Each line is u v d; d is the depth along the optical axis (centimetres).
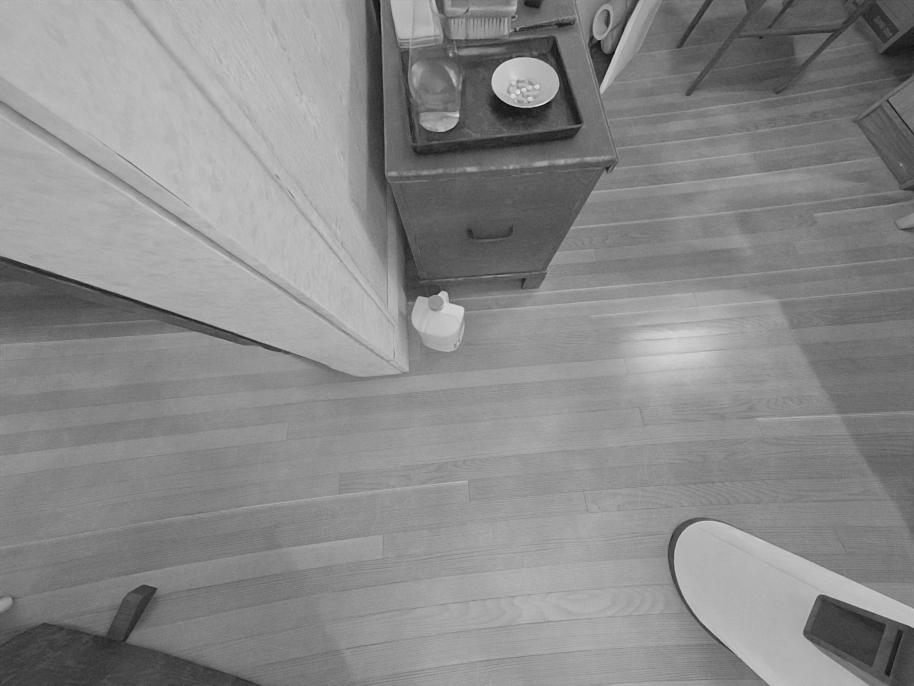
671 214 105.2
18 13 13.0
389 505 75.3
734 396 84.7
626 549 72.6
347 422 81.8
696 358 88.2
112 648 65.6
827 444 81.0
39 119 13.6
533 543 72.8
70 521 75.1
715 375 86.6
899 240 100.8
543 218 61.6
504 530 73.6
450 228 62.0
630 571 71.3
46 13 13.7
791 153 113.1
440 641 67.1
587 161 48.1
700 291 95.4
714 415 82.9
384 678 65.4
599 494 76.3
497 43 53.2
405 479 77.2
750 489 77.2
